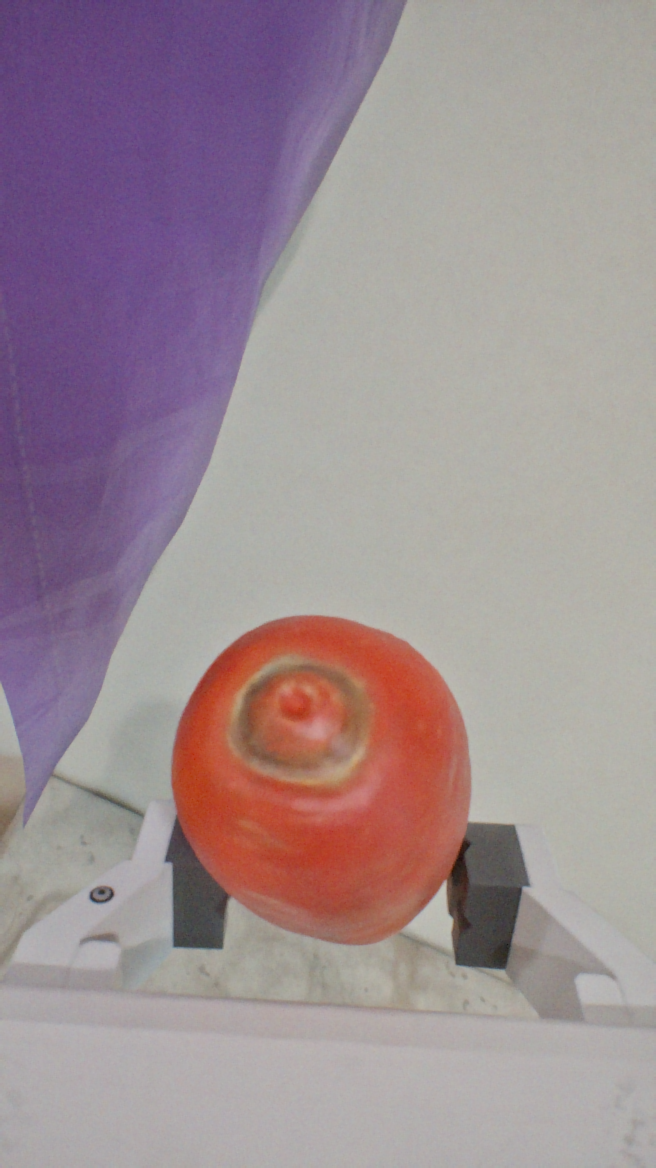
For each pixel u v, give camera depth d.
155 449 0.215
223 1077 0.095
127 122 0.151
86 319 0.174
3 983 0.106
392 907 0.110
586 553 0.292
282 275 0.249
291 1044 0.099
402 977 0.468
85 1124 0.090
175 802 0.110
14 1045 0.097
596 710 0.342
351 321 0.254
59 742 0.318
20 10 0.139
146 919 0.135
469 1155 0.090
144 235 0.166
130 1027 0.100
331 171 0.227
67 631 0.252
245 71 0.148
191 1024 0.101
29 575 0.228
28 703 0.264
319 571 0.322
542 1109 0.094
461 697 0.353
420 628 0.331
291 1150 0.089
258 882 0.102
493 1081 0.097
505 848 0.145
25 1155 0.087
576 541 0.290
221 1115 0.092
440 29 0.201
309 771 0.099
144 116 0.150
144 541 0.247
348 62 0.162
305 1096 0.094
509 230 0.228
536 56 0.201
